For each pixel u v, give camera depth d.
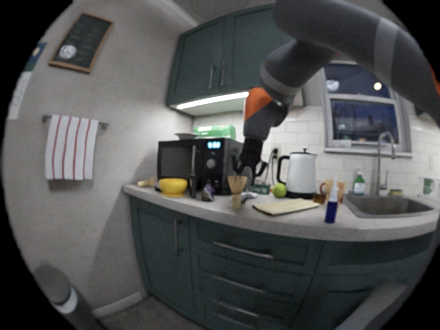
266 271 0.447
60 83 0.379
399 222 0.251
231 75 0.796
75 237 0.491
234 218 0.462
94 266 0.549
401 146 0.637
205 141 0.751
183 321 0.663
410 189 0.533
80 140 0.506
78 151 0.502
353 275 0.307
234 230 0.505
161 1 0.736
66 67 0.373
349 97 0.832
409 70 0.066
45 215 0.350
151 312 0.677
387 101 0.675
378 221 0.306
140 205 0.765
